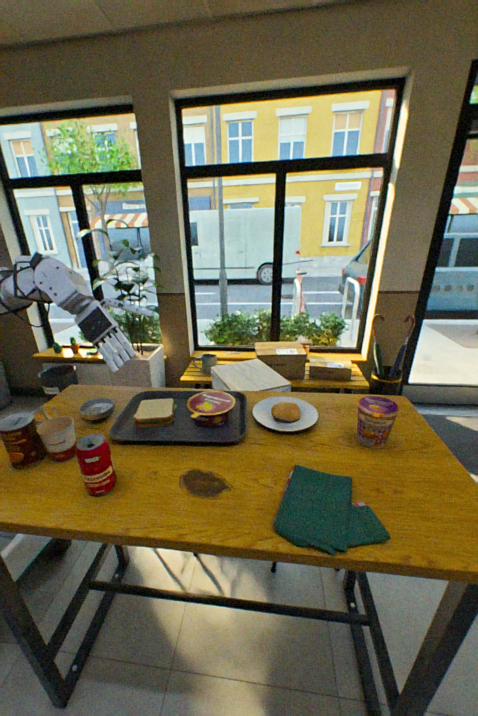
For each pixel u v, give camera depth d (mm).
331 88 1984
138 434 849
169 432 853
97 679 1118
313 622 1260
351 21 1745
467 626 588
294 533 544
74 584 1430
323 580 1410
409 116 1880
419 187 2019
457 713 1010
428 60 1768
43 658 936
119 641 1221
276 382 1799
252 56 1863
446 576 499
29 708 1054
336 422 878
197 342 2846
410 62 1781
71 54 1978
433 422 2525
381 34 1750
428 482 659
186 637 1226
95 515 608
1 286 818
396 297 2317
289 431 846
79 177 2402
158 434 846
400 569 507
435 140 1910
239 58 1875
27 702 1068
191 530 570
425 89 1820
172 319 2632
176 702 1056
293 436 824
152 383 2426
